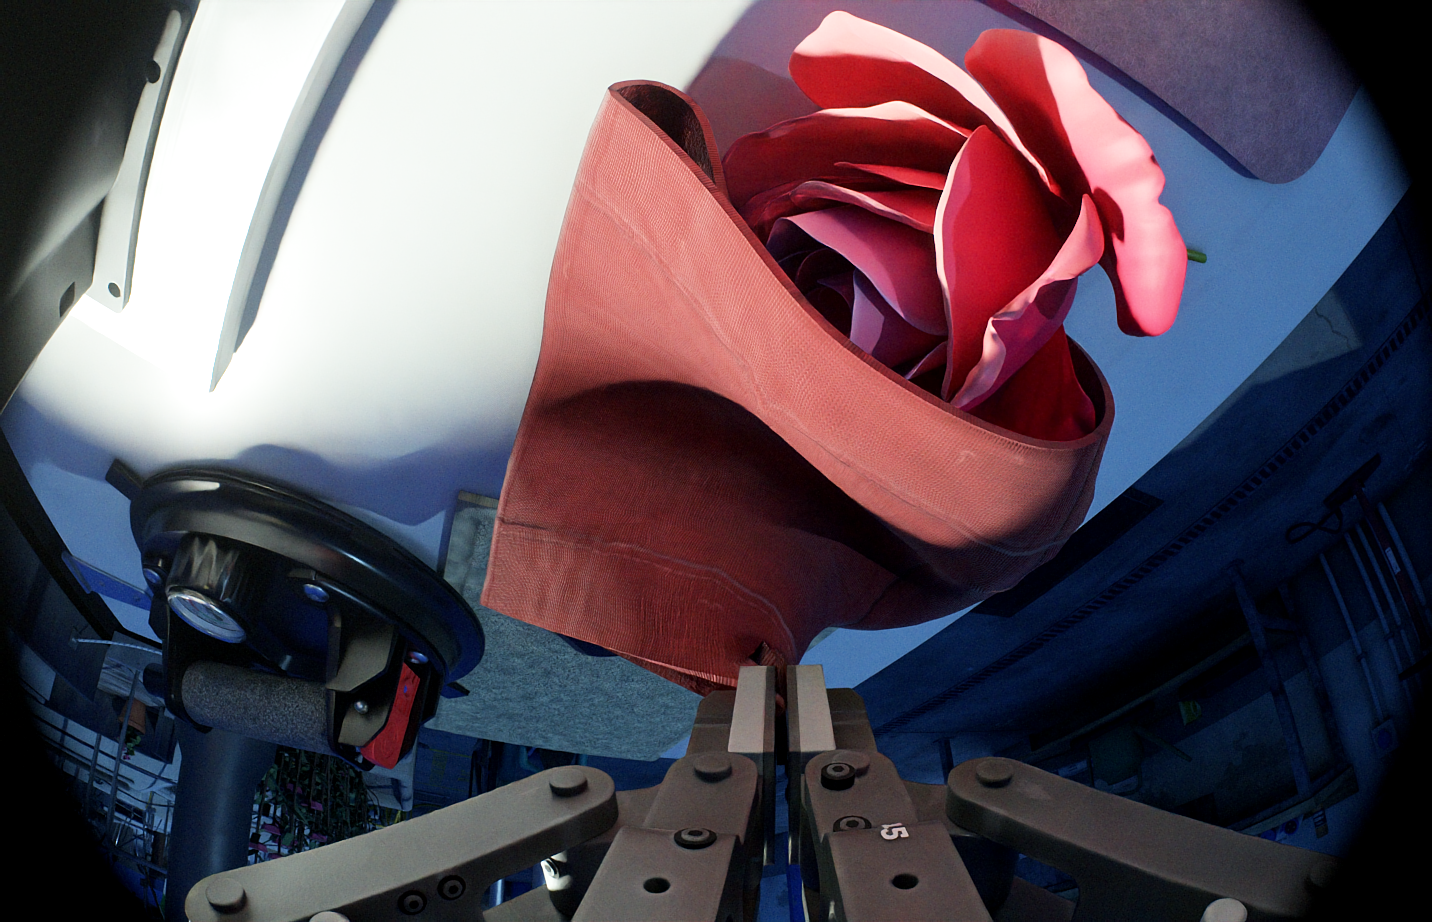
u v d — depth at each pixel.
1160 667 2.332
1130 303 0.088
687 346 0.135
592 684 0.357
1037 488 0.098
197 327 0.135
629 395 0.181
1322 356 0.935
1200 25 0.098
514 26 0.109
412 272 0.153
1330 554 1.677
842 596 0.167
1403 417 1.106
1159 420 0.214
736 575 0.137
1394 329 0.861
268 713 0.225
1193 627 2.007
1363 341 0.896
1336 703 1.473
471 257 0.152
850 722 0.103
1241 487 1.275
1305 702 1.609
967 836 0.068
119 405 0.173
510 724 0.419
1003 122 0.081
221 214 0.112
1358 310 0.832
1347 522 1.545
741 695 0.108
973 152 0.088
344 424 0.193
